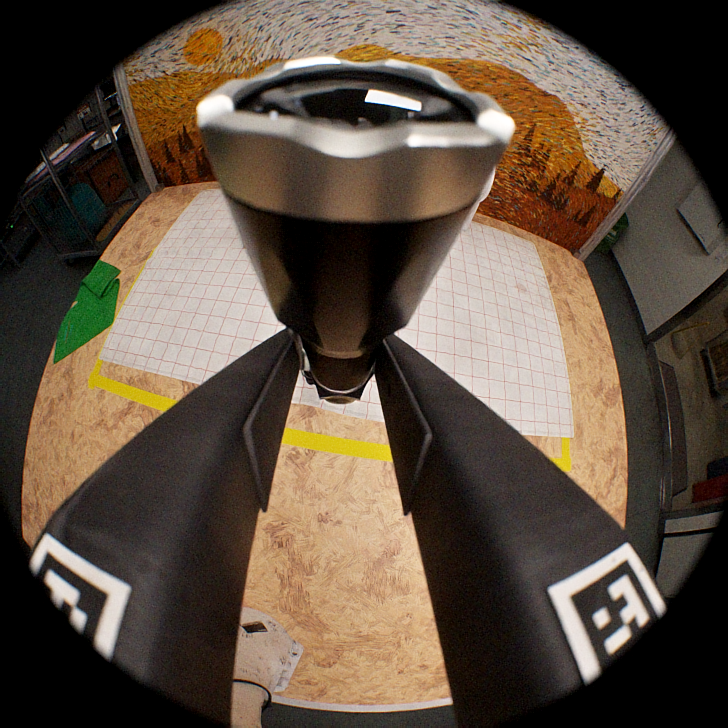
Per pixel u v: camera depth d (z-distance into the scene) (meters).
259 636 0.253
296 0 0.177
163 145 0.541
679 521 0.790
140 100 0.344
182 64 0.285
